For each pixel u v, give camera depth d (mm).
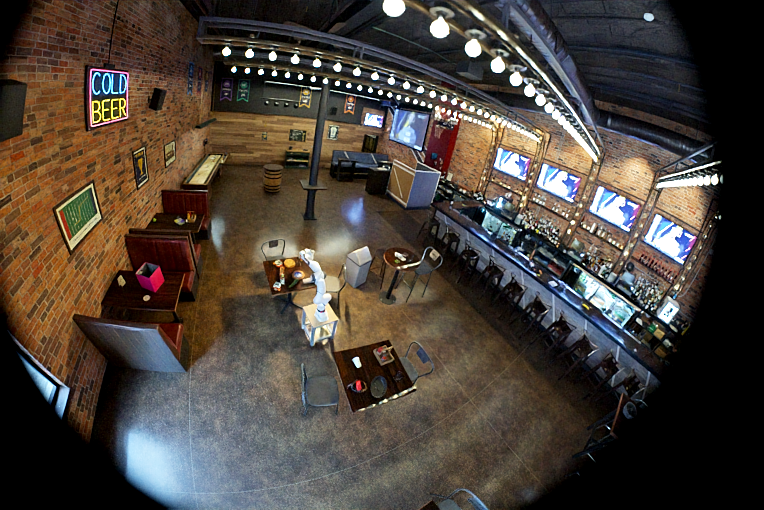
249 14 4460
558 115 1627
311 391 1811
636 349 1124
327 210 7208
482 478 865
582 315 2246
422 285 4451
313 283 3152
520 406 1699
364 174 11019
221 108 8790
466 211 7236
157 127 3666
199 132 7214
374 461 1275
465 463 1117
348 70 4452
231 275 3761
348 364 1987
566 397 1545
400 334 3191
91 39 1193
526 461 873
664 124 1938
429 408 1940
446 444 1415
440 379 2373
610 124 2496
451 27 996
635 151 2826
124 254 2375
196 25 4659
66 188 1221
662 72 1083
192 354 2082
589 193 4165
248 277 3838
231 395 1760
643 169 2628
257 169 9793
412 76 2787
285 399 1916
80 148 1435
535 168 5888
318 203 7587
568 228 4688
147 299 1970
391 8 740
